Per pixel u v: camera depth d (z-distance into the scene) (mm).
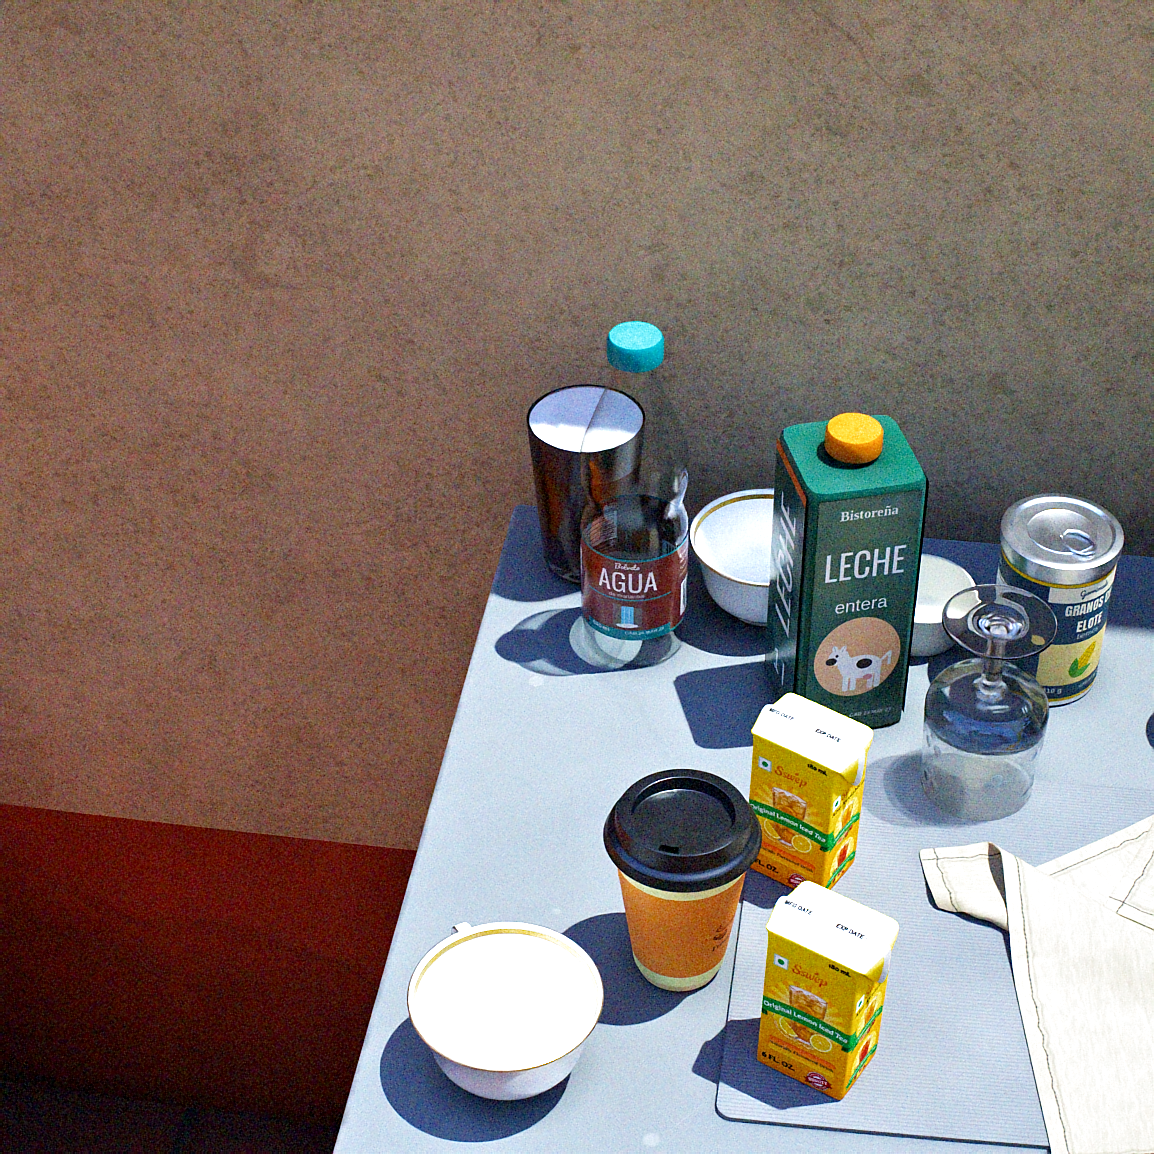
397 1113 1127
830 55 1334
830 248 1418
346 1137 1114
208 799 1827
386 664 1702
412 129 1409
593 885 1252
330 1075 2040
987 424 1484
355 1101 1133
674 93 1366
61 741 1811
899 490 1237
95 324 1541
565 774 1323
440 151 1416
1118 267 1394
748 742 1343
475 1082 1099
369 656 1699
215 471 1608
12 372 1578
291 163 1437
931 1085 1132
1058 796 1297
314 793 1803
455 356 1514
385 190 1440
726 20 1329
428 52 1372
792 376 1484
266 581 1667
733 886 1135
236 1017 2006
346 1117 1125
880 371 1471
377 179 1436
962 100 1339
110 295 1524
